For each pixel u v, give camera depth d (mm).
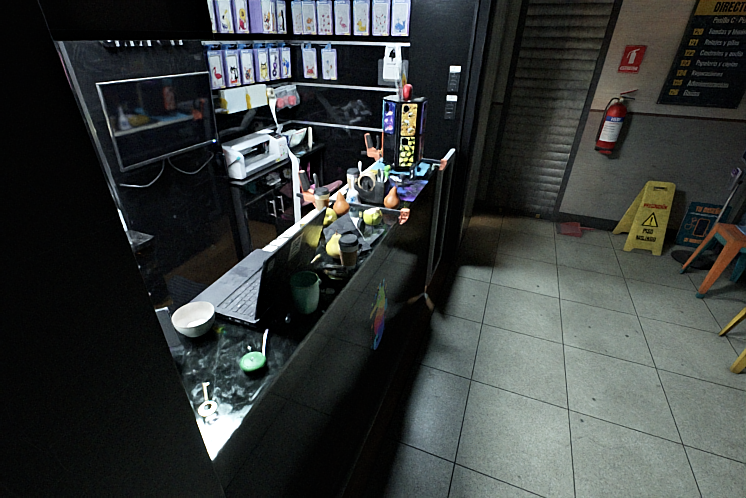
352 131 2871
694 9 2680
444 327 2407
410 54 2454
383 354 1829
